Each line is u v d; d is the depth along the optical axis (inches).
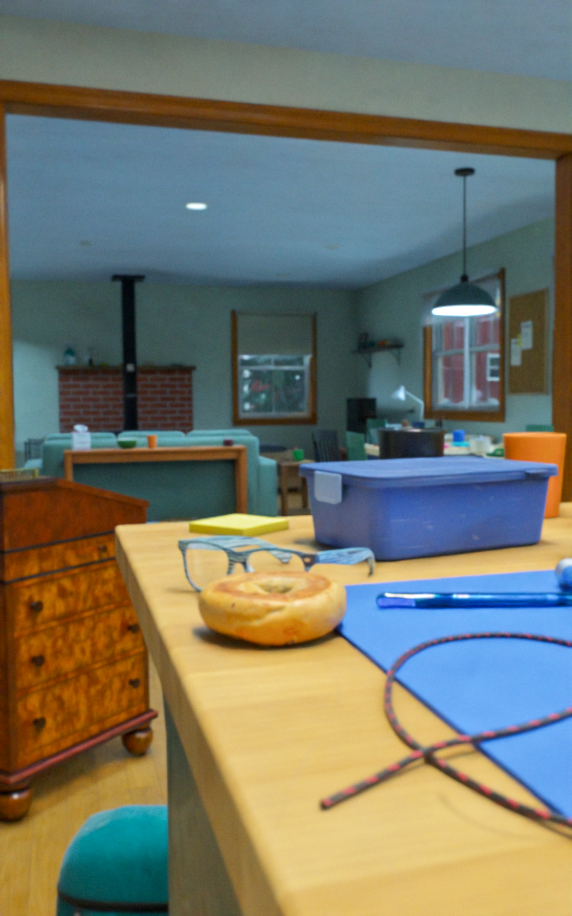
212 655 17.52
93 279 354.25
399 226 251.81
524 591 22.54
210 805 13.24
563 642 17.50
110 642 91.14
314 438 204.20
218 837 12.60
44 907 67.63
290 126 124.31
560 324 142.47
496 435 272.00
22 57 113.20
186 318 373.59
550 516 37.09
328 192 209.88
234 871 11.42
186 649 17.96
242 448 236.93
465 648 17.43
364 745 12.88
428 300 314.36
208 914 18.63
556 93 136.98
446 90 131.33
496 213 235.39
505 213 235.49
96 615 89.29
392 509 27.07
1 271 113.17
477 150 136.52
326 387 394.16
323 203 221.54
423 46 123.66
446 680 15.46
